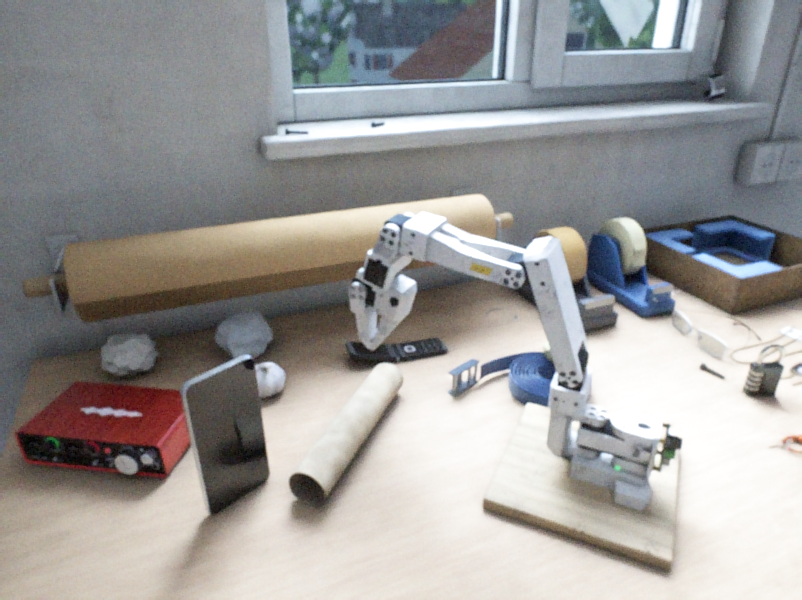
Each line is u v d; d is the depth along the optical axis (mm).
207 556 542
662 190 1222
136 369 799
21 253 801
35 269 816
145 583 516
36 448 643
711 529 571
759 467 650
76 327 870
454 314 987
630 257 1005
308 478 624
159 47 763
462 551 547
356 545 554
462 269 566
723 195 1301
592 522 562
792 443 687
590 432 591
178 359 856
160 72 776
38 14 701
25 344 852
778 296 1014
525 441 669
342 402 760
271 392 757
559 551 547
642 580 519
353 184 948
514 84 1102
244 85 823
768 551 547
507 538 561
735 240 1243
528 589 511
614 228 1035
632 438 572
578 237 966
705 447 680
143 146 805
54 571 527
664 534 549
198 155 837
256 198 896
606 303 921
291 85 946
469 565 533
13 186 764
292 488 601
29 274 815
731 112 1153
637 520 564
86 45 732
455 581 518
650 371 827
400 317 640
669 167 1203
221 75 806
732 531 569
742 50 1207
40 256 811
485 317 977
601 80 1148
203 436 544
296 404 756
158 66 772
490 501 588
